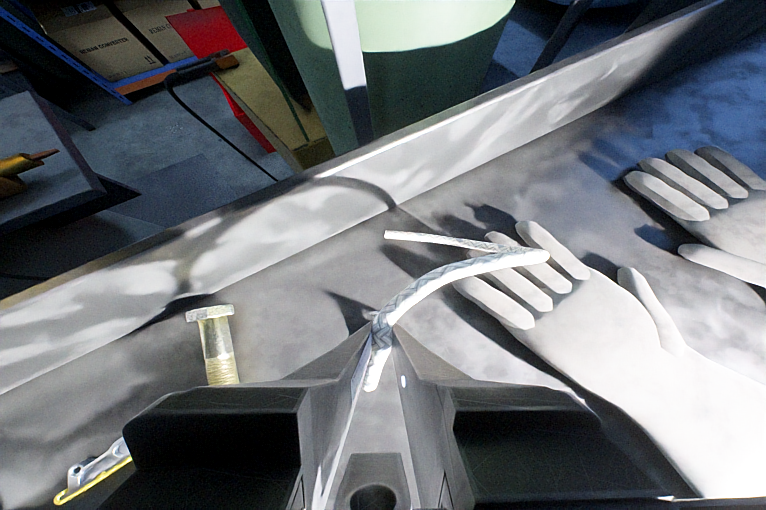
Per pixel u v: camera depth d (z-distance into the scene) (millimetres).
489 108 154
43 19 1059
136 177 1214
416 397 64
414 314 206
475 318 205
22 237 413
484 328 203
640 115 271
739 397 177
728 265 207
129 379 189
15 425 180
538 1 512
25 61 1251
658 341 186
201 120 582
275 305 207
